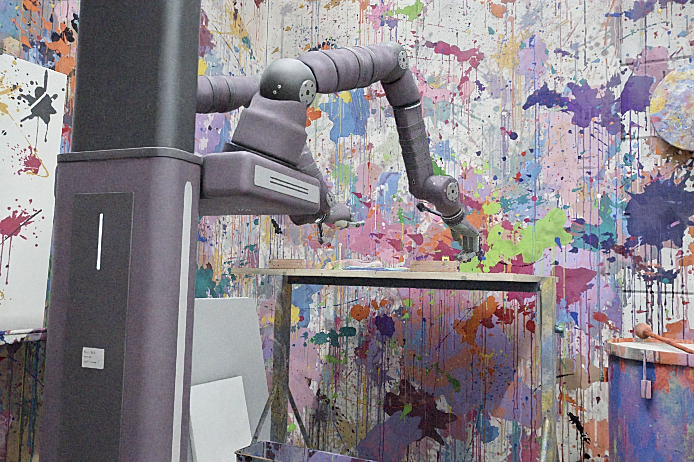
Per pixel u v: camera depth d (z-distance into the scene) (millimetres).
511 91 2151
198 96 1438
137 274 972
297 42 2627
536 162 2088
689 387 1358
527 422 2031
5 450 1580
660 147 1910
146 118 1011
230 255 2462
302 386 2470
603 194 1975
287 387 2066
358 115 2448
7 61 1493
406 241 2300
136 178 989
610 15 2010
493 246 2136
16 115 1518
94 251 1006
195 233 1038
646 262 1902
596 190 1986
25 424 1630
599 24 2025
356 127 2448
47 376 1026
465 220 1621
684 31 1904
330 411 2398
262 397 2424
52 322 1031
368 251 2375
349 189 2440
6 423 1584
